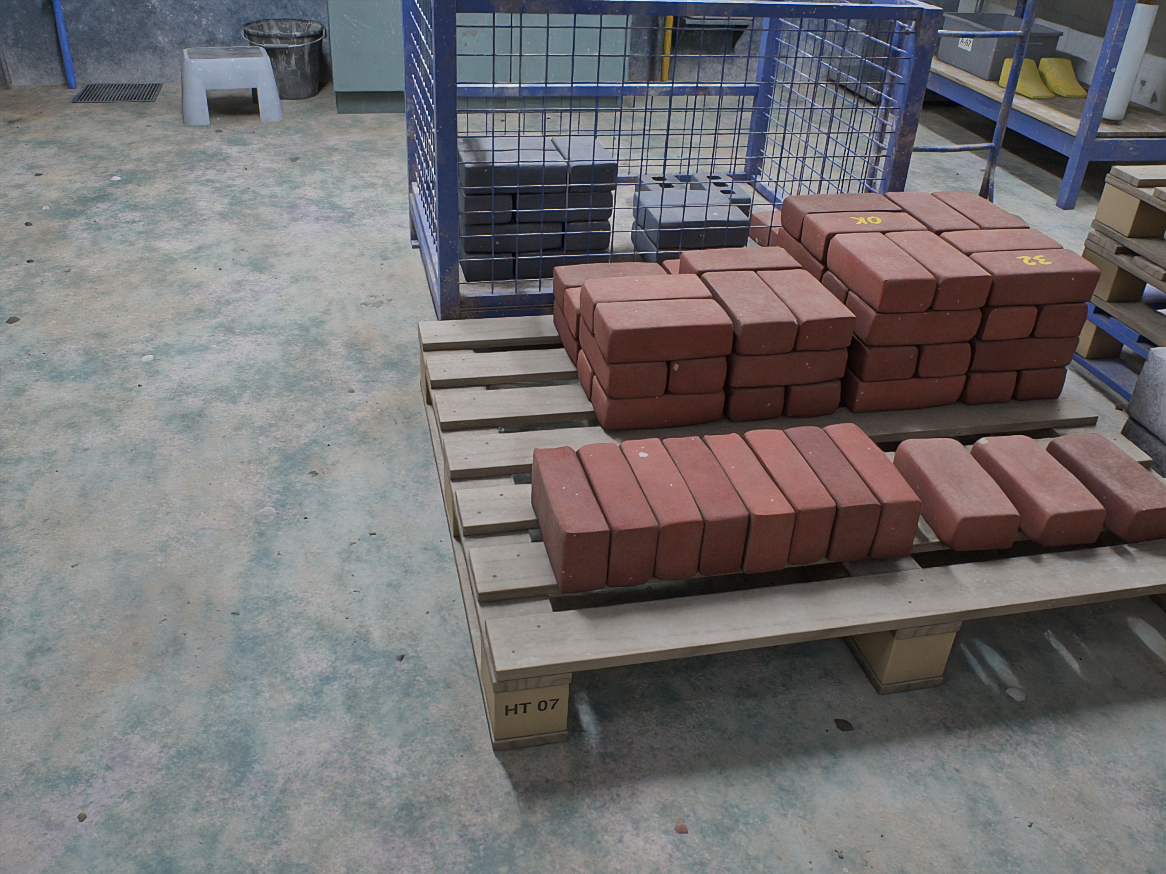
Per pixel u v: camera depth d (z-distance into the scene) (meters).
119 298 2.428
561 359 1.960
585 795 1.277
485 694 1.379
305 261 2.672
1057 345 1.862
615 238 2.507
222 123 3.728
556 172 2.144
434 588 1.597
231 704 1.373
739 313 1.711
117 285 2.489
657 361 1.690
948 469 1.597
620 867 1.192
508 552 1.451
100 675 1.404
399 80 3.852
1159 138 3.337
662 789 1.291
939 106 4.533
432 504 1.785
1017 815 1.282
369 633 1.504
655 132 3.908
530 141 2.265
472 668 1.454
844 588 1.420
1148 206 2.203
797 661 1.499
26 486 1.768
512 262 2.226
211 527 1.698
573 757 1.327
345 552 1.661
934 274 1.742
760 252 1.954
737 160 3.649
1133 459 1.628
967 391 1.868
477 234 2.179
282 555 1.646
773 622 1.353
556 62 3.948
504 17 3.818
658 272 2.013
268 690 1.398
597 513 1.366
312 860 1.178
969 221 1.978
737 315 1.706
